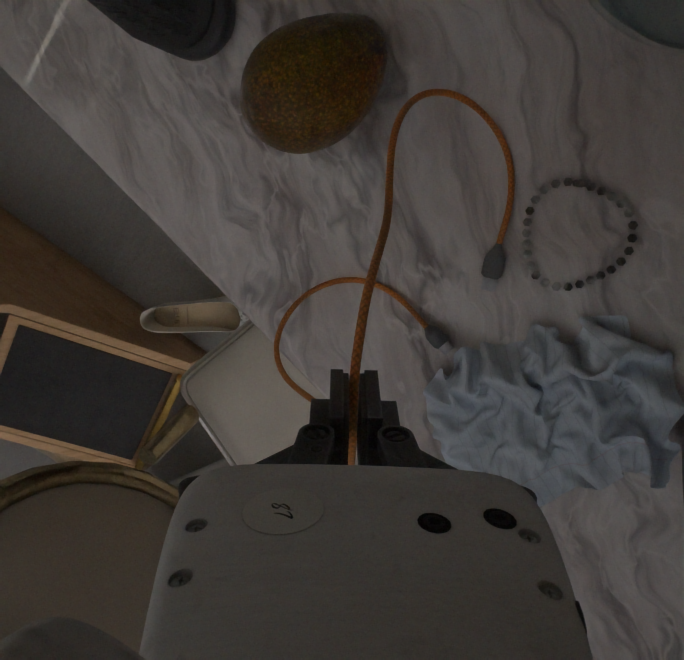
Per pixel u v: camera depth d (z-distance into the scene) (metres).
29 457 1.778
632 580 0.480
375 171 0.485
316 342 0.532
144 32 0.506
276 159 0.511
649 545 0.471
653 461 0.450
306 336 0.534
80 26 0.549
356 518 0.184
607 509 0.476
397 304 0.500
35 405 1.450
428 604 0.157
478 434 0.489
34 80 0.577
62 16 0.553
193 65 0.520
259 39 0.496
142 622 0.759
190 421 0.959
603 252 0.441
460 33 0.445
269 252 0.530
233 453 0.956
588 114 0.428
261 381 0.907
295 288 0.529
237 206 0.532
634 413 0.454
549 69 0.430
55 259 1.544
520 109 0.441
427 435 0.514
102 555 0.767
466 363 0.467
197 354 1.481
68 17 0.551
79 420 1.478
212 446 1.558
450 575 0.166
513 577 0.169
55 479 0.787
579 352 0.453
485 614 0.157
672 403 0.430
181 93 0.529
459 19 0.444
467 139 0.457
